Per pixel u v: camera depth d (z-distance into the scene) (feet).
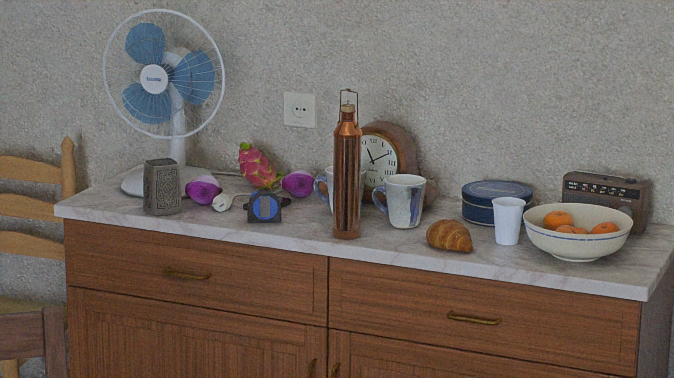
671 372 10.482
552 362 9.326
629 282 9.000
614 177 10.031
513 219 9.630
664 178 10.141
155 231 10.274
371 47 10.759
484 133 10.581
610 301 9.067
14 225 12.480
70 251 10.607
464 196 10.178
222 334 10.296
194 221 10.140
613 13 9.988
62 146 11.583
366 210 10.446
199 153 11.572
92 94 11.828
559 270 9.207
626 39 9.998
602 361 9.189
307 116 11.073
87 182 12.068
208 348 10.354
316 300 9.897
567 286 9.112
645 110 10.072
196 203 10.571
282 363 10.141
